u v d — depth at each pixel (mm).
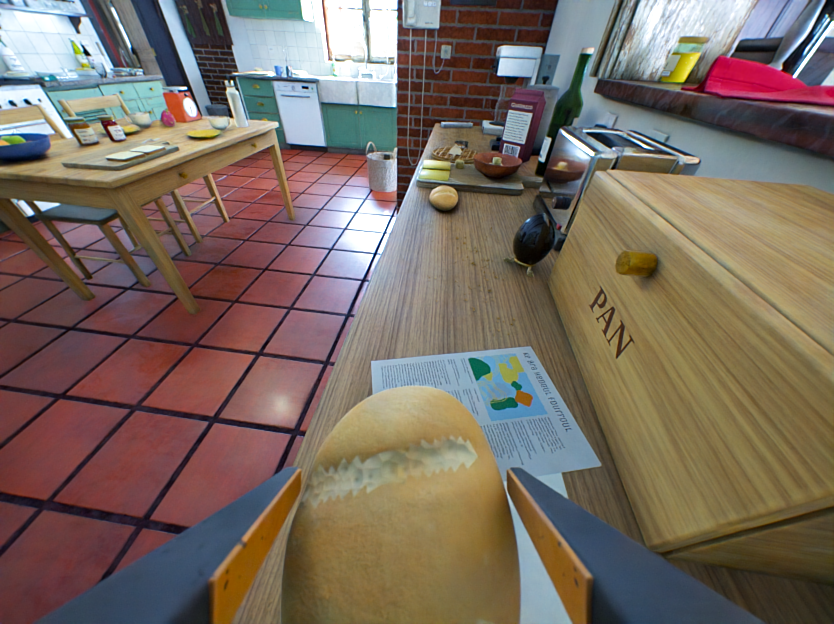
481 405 308
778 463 146
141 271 1783
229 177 3405
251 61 4195
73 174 1169
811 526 145
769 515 149
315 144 4269
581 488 252
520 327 402
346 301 1801
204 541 61
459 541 73
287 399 1283
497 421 295
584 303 353
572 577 59
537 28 1730
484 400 313
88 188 1210
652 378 233
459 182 795
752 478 156
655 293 241
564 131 591
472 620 68
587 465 267
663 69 860
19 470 1033
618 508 242
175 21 3915
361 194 3164
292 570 76
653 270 245
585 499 246
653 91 697
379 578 69
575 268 386
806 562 182
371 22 3822
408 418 93
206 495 998
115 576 52
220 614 54
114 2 4276
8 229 2280
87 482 1014
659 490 214
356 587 69
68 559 862
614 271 300
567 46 1413
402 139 2220
